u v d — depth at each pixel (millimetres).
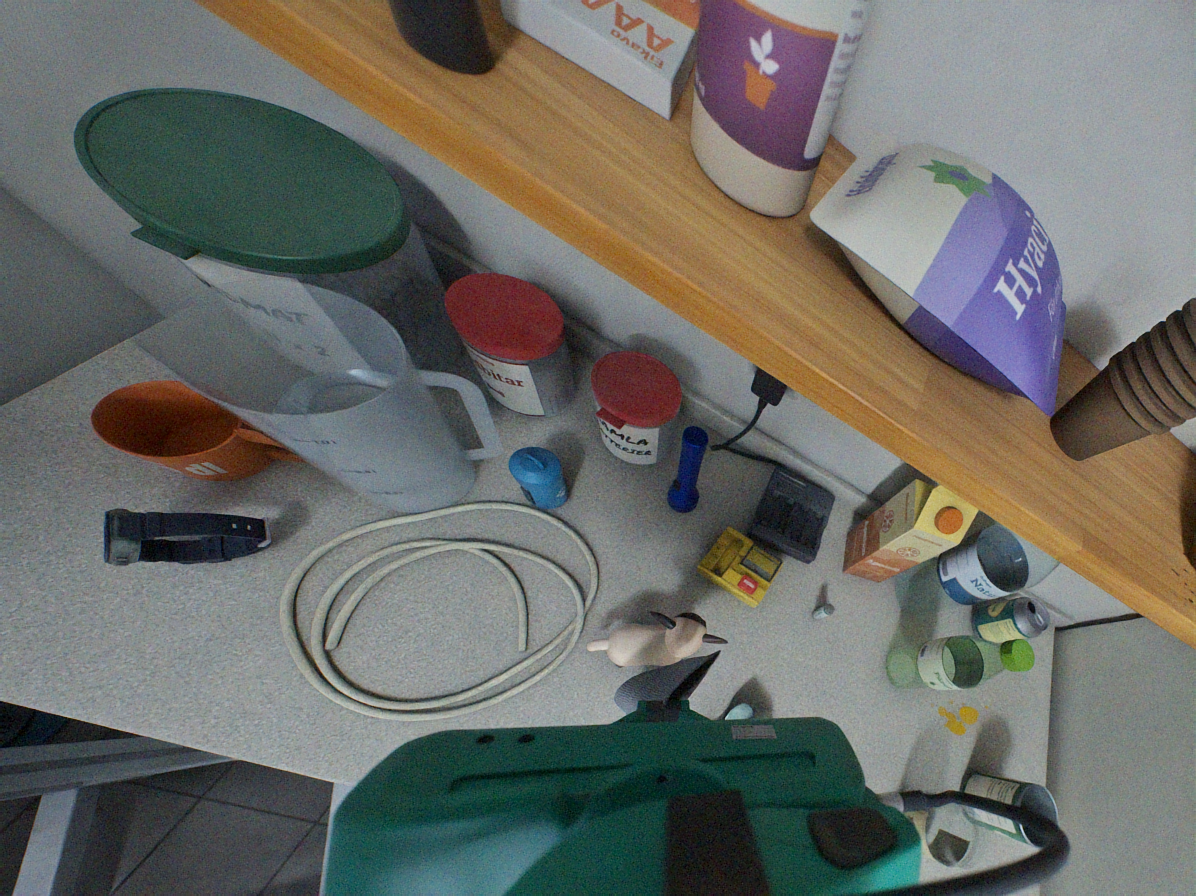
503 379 421
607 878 90
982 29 227
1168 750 550
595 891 88
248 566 345
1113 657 677
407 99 157
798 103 179
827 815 134
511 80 178
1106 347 347
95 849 751
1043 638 763
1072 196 274
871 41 243
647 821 107
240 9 148
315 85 362
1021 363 217
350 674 353
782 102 178
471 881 123
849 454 564
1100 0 208
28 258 683
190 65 381
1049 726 721
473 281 389
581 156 182
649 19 207
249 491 359
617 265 190
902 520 476
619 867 93
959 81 246
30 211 666
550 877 95
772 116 182
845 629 582
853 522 648
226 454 334
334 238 319
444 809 120
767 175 203
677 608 489
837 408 224
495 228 430
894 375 232
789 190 214
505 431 465
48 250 697
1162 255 285
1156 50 216
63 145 519
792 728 222
